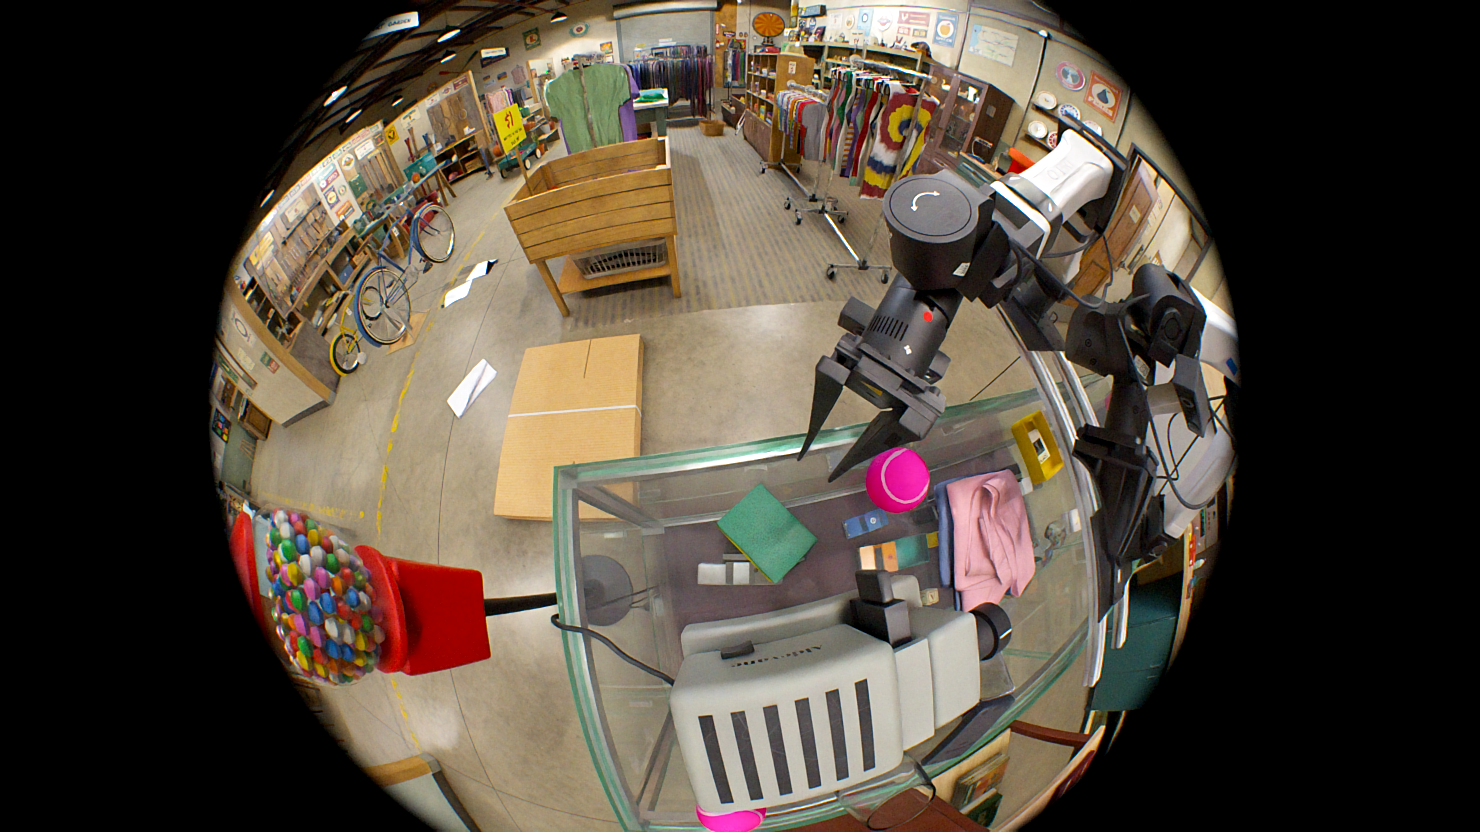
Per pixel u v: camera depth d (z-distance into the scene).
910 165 1.164
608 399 1.328
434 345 1.641
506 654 0.855
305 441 1.169
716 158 2.948
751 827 0.091
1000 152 1.506
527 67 3.903
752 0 4.044
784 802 0.079
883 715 0.109
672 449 1.335
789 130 2.020
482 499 1.184
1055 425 0.338
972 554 0.246
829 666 0.132
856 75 0.911
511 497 1.105
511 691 0.765
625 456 1.210
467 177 3.840
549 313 1.724
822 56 3.012
